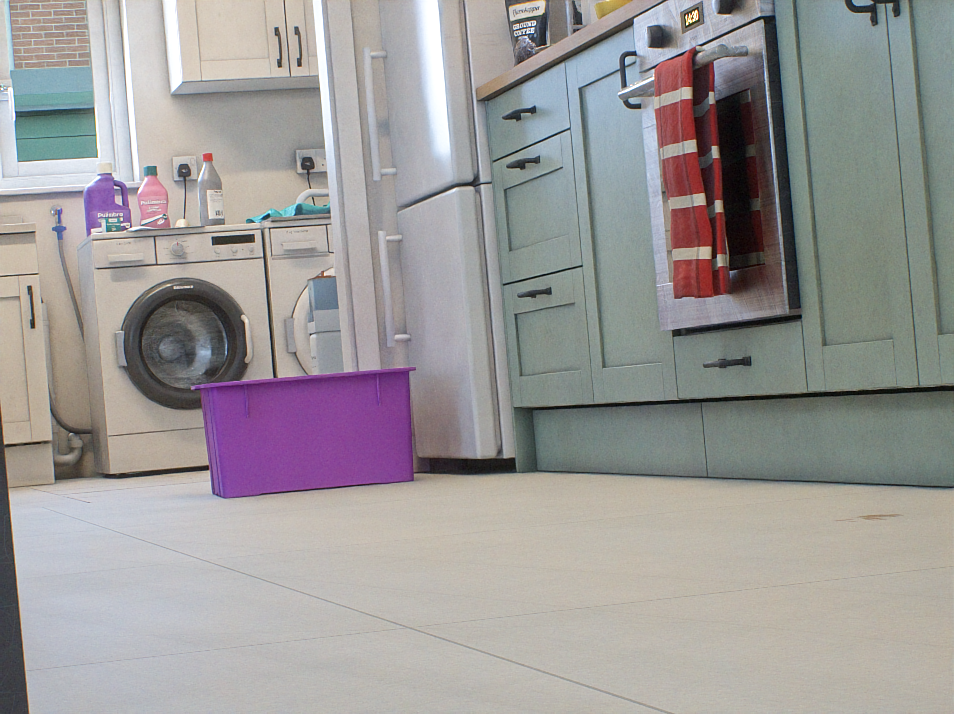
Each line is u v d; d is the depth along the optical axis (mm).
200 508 4889
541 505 3842
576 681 1556
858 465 3656
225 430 5319
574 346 4894
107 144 8763
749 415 4079
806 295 3688
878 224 3431
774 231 3732
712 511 3287
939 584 1994
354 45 5975
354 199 5945
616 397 4633
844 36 3493
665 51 4146
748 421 4086
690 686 1483
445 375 5572
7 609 1362
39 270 8507
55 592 2796
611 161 4571
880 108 3378
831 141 3568
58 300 8521
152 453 7985
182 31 8352
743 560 2412
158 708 1602
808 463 3845
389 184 5985
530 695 1505
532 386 5190
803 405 3847
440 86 5407
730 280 3878
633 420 4681
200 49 8374
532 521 3415
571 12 5065
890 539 2522
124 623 2291
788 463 3927
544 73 4924
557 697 1485
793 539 2639
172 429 8004
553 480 4784
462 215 5359
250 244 8096
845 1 3360
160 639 2096
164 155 8644
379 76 5989
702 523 3048
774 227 3731
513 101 5160
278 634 2049
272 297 8083
